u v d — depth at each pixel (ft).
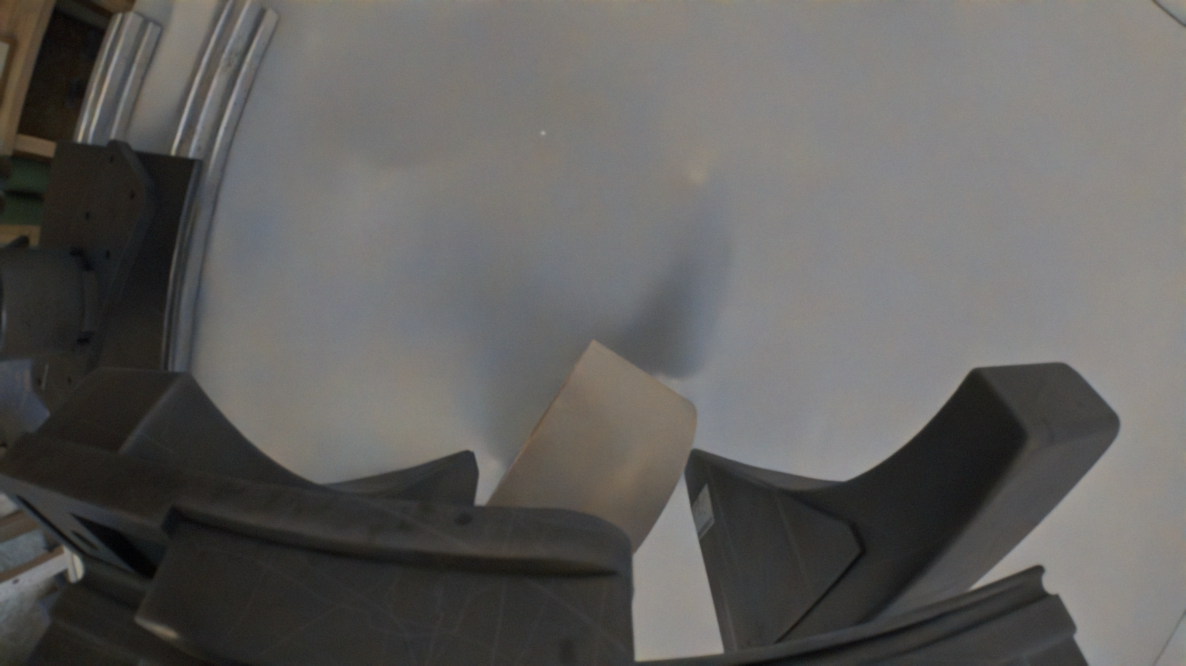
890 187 0.616
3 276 0.393
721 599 0.340
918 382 0.638
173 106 0.692
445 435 0.699
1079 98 0.550
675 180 0.643
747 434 0.666
